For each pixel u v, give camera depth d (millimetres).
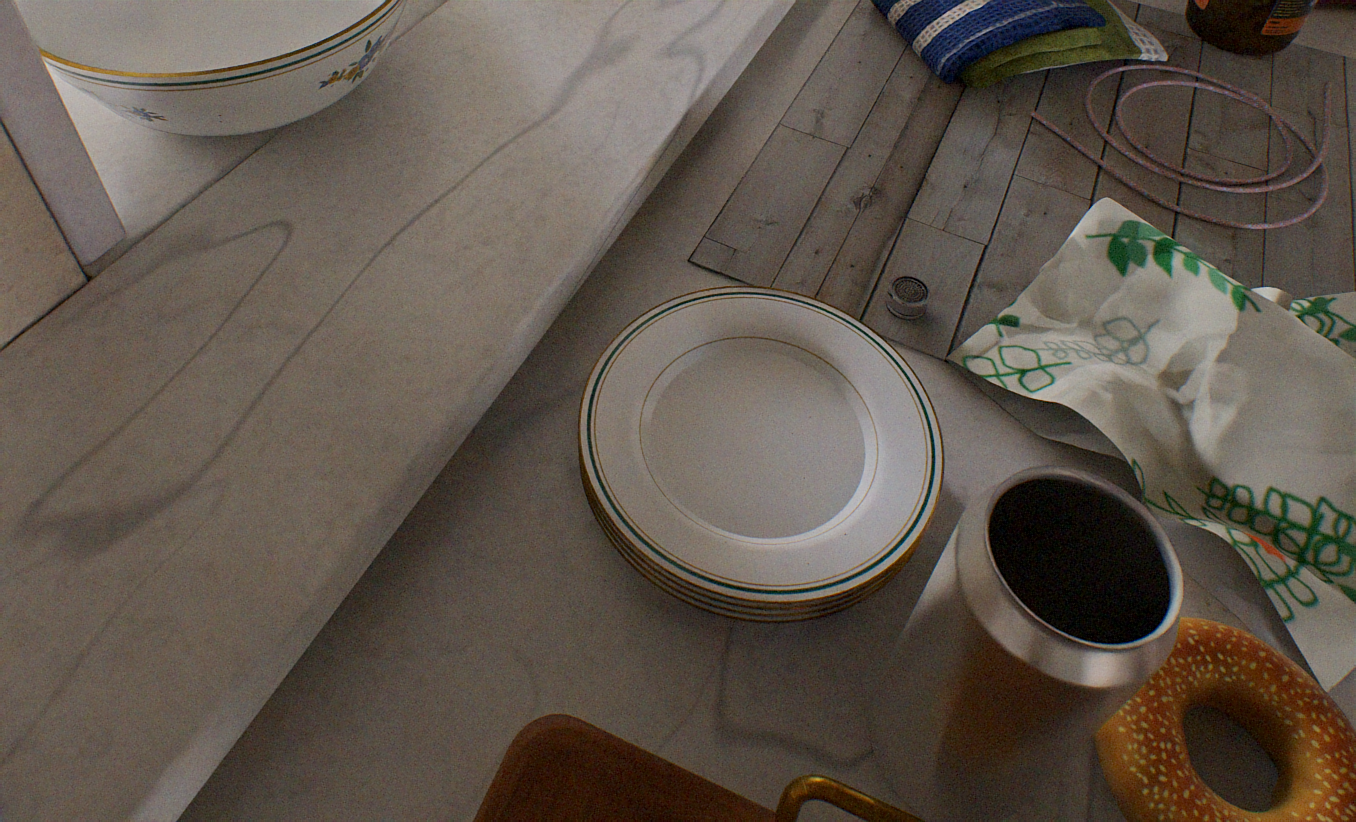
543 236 533
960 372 532
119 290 494
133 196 544
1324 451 466
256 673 364
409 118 604
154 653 364
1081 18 719
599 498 433
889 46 765
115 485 414
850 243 603
